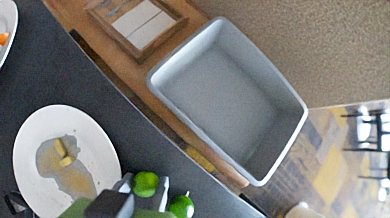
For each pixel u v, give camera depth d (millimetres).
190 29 599
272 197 1034
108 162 199
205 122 557
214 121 563
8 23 182
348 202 1227
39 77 206
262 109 607
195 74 572
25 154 172
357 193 1281
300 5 295
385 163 1545
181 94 553
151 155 230
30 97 198
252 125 590
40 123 184
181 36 589
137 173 203
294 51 425
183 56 485
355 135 1346
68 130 200
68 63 220
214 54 597
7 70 190
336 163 1221
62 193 185
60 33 222
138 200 216
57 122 193
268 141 549
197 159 970
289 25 368
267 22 421
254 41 538
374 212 1383
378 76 237
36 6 214
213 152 554
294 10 319
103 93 228
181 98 552
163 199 155
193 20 606
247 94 602
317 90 457
